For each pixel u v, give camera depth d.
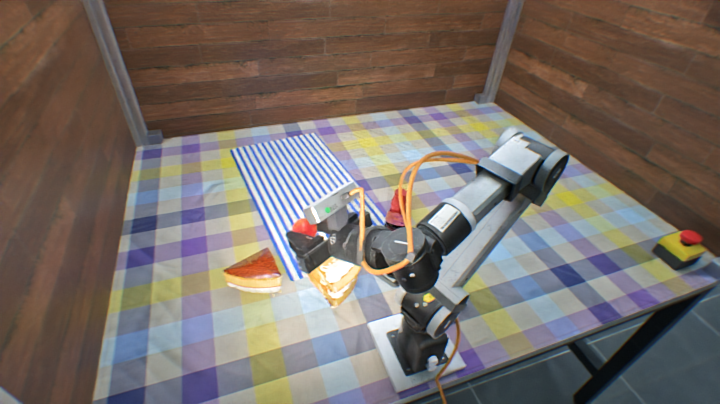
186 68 1.142
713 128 0.883
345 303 0.773
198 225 0.933
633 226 1.004
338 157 1.207
